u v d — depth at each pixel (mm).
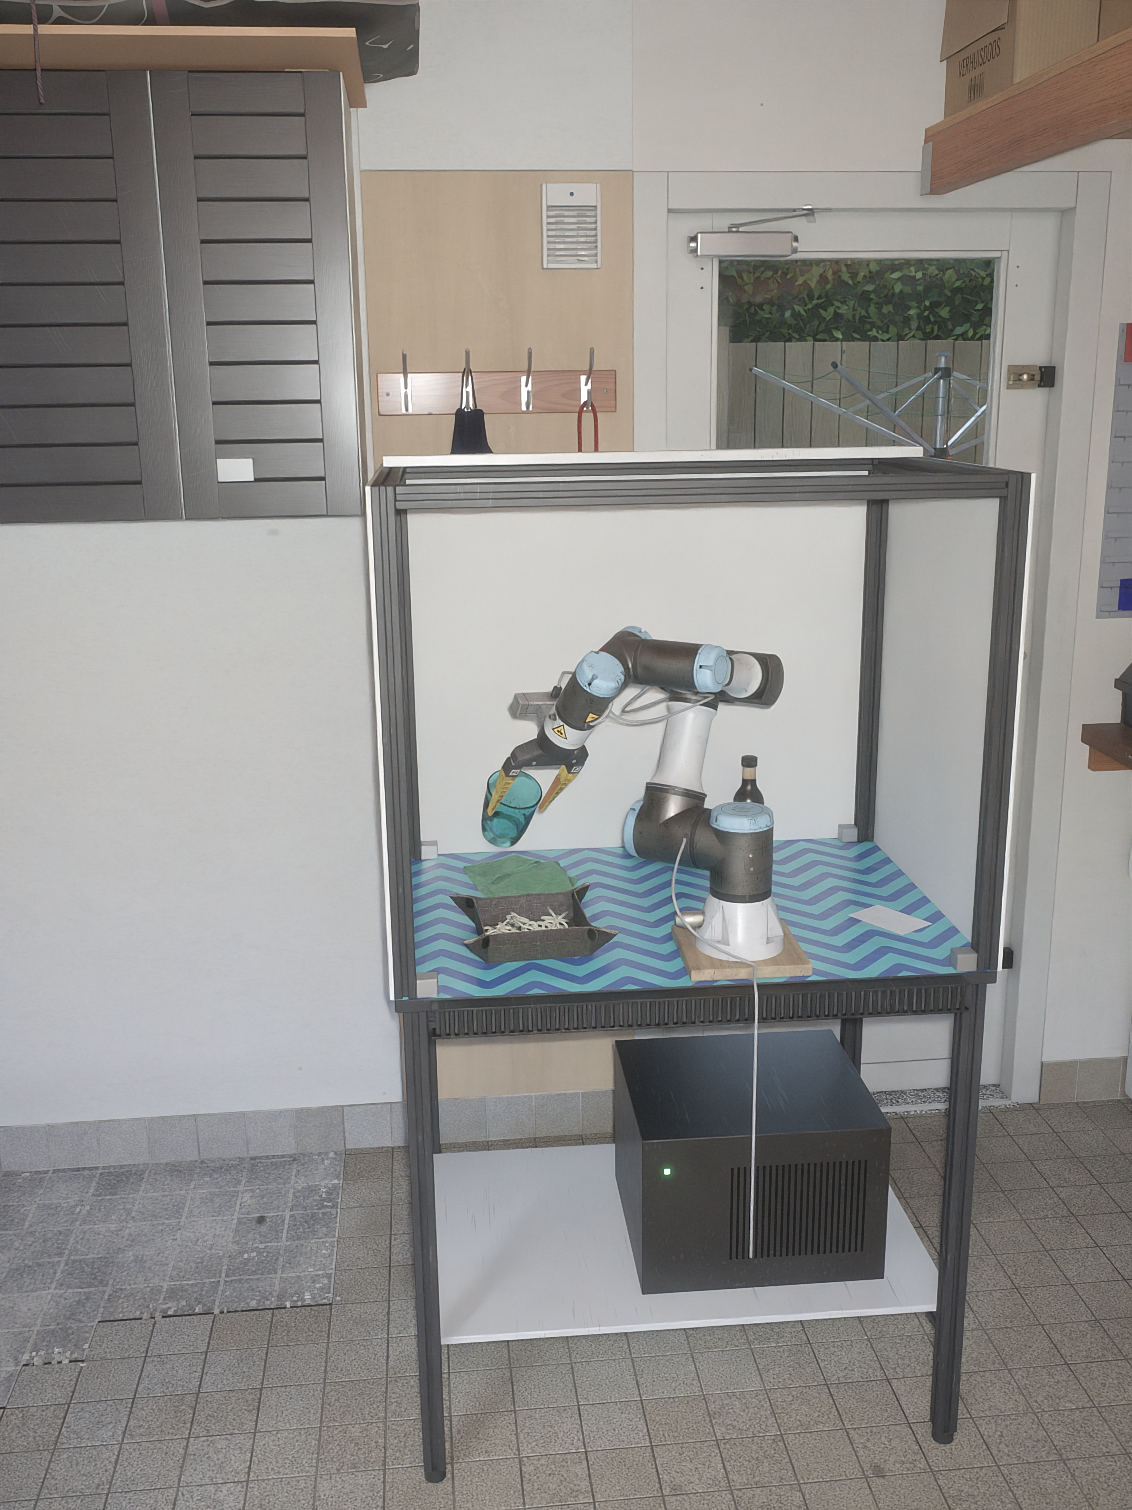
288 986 2985
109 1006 2955
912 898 2282
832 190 2695
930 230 2800
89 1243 2763
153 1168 3027
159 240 2264
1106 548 2923
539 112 2608
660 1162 2157
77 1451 2219
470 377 2693
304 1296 2592
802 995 1950
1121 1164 2985
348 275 2306
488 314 2688
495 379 2701
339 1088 3055
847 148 2679
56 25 2004
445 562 2402
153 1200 2906
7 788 2819
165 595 2756
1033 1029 3194
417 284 2661
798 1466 2167
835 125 2667
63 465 2334
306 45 2094
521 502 1778
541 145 2622
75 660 2770
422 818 2512
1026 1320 2496
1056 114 2140
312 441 2367
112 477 2347
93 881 2884
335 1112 3061
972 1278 2614
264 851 2906
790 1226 2205
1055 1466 2160
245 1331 2496
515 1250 2333
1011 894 3180
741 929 1996
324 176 2265
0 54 2123
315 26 2068
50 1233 2797
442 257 2653
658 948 2095
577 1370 2385
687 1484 2135
